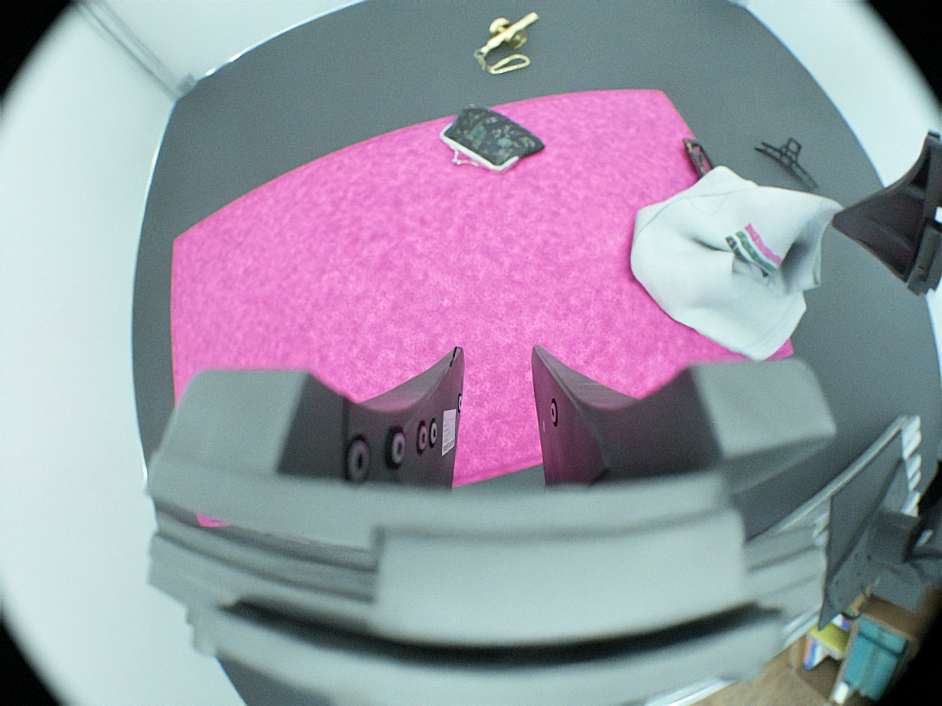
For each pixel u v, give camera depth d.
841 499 0.190
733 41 0.315
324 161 0.311
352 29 0.353
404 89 0.322
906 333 0.237
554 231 0.284
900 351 0.236
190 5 0.225
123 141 0.277
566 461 0.082
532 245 0.283
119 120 0.257
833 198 0.271
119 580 0.189
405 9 0.352
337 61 0.342
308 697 0.246
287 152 0.323
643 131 0.292
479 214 0.290
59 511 0.150
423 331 0.281
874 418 0.234
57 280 0.193
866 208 0.113
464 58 0.324
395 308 0.285
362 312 0.287
